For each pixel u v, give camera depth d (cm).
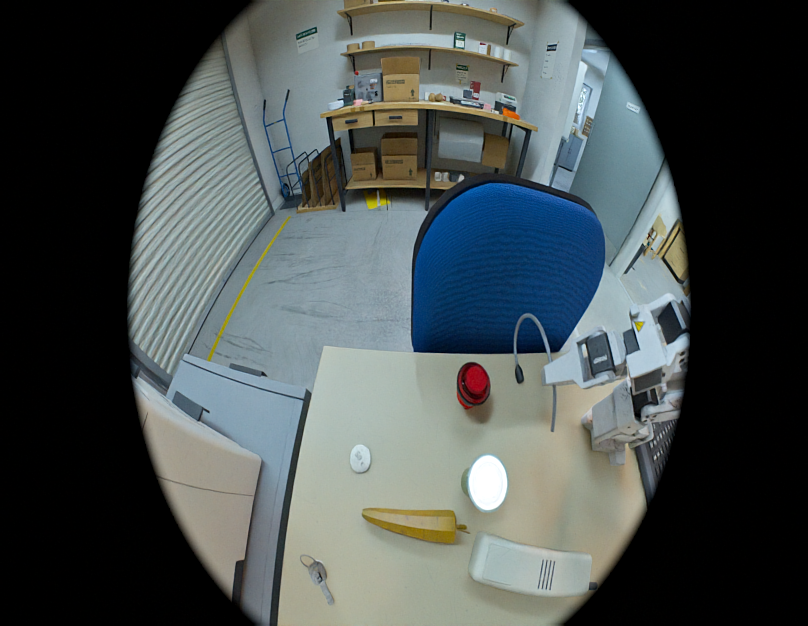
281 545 17.3
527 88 148.5
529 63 133.6
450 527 16.1
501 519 18.1
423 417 25.7
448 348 35.7
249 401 27.1
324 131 201.1
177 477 8.4
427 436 24.3
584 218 19.9
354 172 200.4
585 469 19.3
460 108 131.3
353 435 24.2
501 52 126.3
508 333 32.4
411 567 15.8
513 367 29.4
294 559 14.9
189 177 91.3
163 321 80.4
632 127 98.5
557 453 21.4
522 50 127.0
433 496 20.3
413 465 22.3
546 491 19.0
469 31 126.2
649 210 102.2
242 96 128.6
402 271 151.4
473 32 126.2
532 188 21.7
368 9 109.3
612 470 17.9
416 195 226.6
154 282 70.9
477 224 22.2
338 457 22.5
